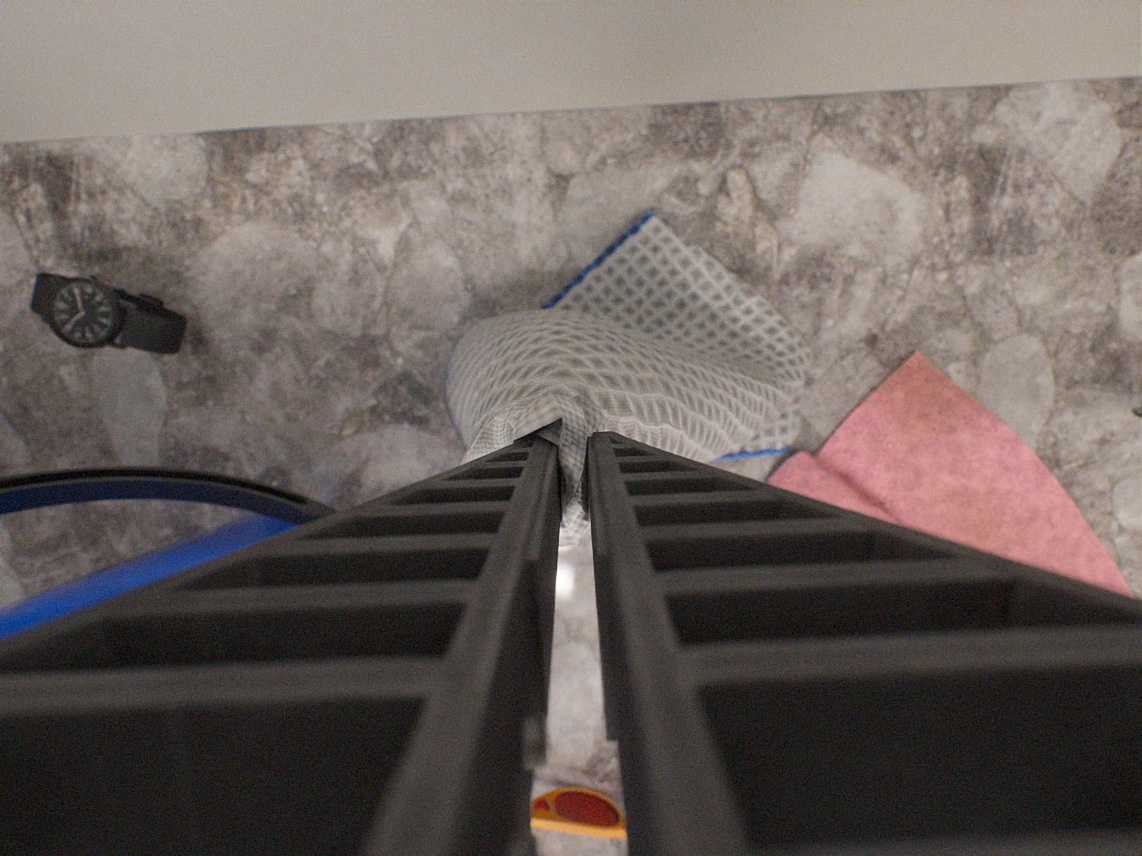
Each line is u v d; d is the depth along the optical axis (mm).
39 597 226
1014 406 362
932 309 355
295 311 360
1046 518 364
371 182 350
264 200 352
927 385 357
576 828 365
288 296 359
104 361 366
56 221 355
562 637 386
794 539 52
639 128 344
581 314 233
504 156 347
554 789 400
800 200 348
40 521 380
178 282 359
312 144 347
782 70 306
